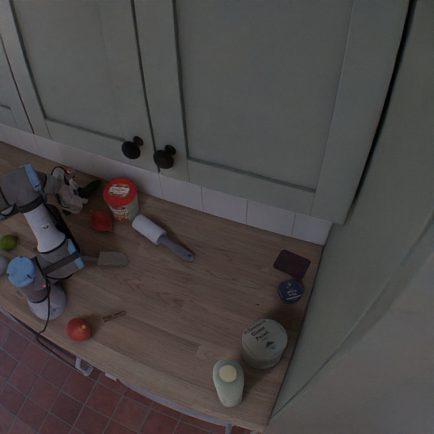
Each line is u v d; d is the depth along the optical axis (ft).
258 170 1.819
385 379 0.872
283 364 2.863
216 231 3.917
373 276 0.792
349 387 1.008
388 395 1.073
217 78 1.538
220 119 1.683
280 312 3.247
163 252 3.700
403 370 0.790
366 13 1.121
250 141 1.711
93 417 4.506
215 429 4.577
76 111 2.006
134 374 2.728
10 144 4.813
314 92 1.427
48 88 1.962
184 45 1.479
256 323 2.785
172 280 3.467
